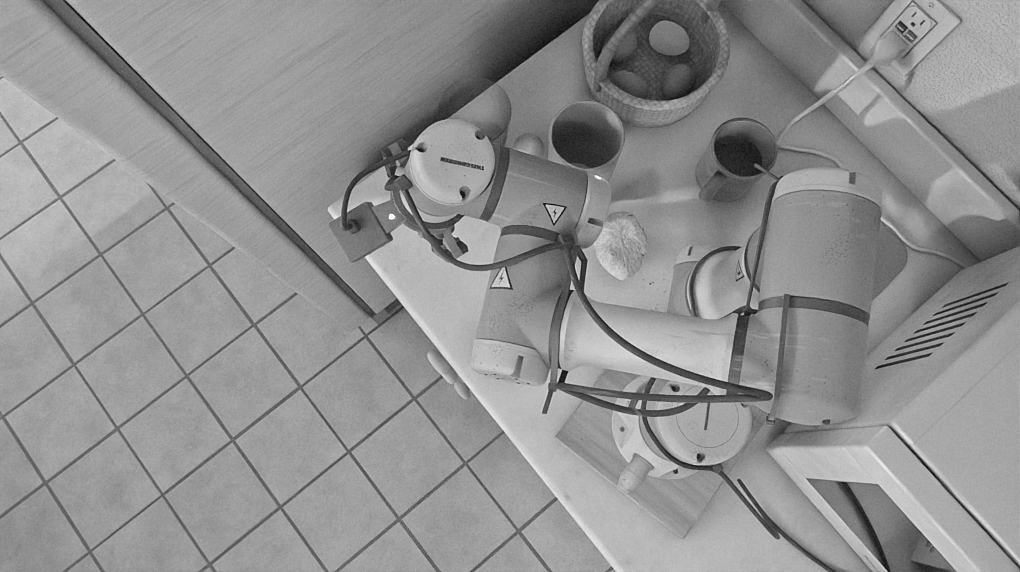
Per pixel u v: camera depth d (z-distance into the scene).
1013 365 0.650
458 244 0.754
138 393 1.820
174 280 1.890
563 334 0.538
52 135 1.984
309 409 1.813
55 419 1.804
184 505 1.758
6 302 1.874
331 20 0.759
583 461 0.899
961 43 0.795
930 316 0.852
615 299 0.948
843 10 0.902
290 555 1.732
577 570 1.727
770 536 0.880
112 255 1.905
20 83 0.568
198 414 1.809
